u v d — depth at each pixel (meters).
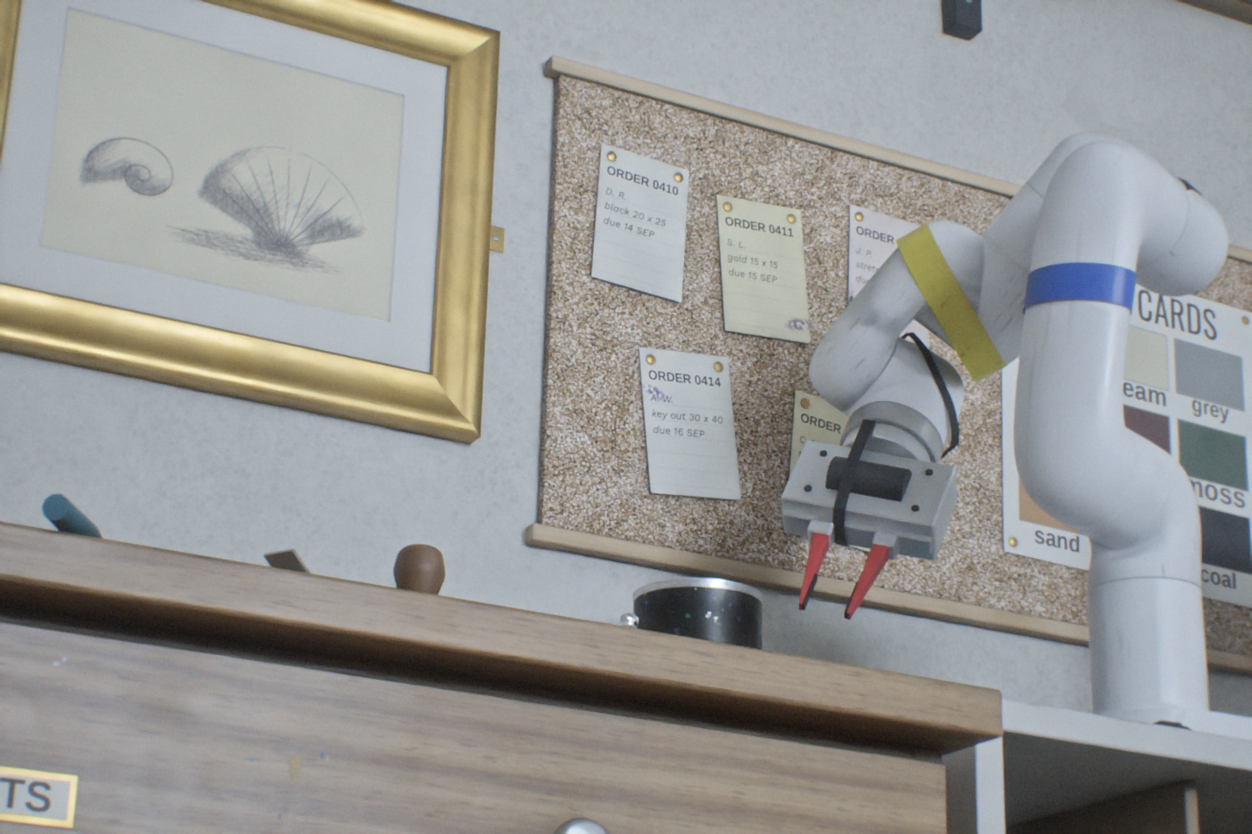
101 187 1.800
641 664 1.111
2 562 0.985
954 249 1.837
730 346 2.029
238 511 1.787
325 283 1.864
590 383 1.952
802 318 2.070
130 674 1.017
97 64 1.830
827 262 2.106
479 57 1.993
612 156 2.028
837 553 2.015
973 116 2.258
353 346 1.857
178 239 1.817
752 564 1.967
